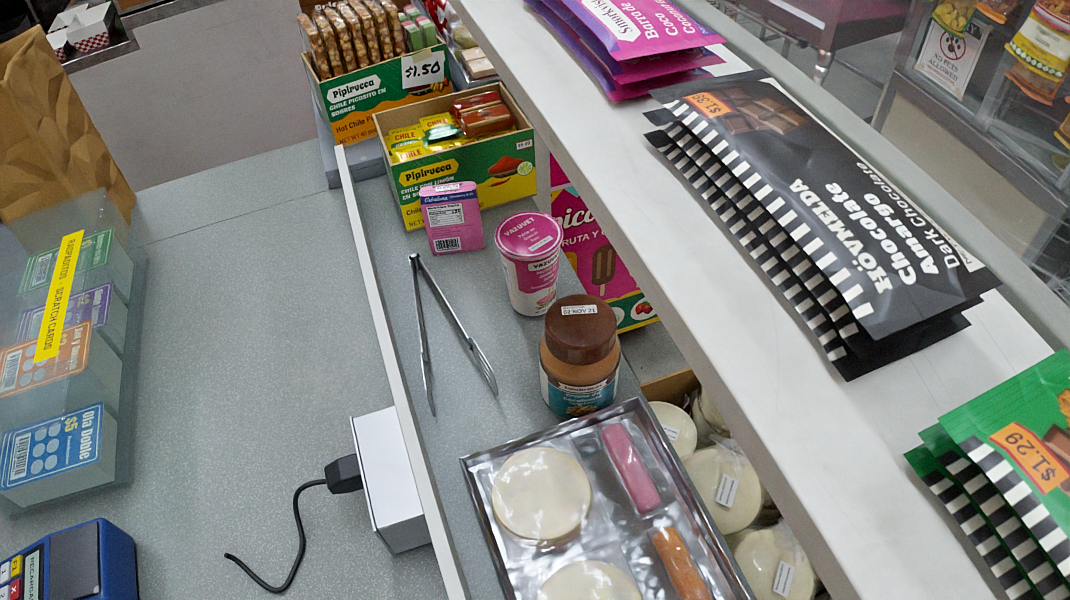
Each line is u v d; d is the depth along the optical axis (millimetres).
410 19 892
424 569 532
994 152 1512
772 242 216
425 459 536
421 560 538
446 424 630
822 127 236
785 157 220
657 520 548
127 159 1734
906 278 184
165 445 620
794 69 332
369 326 719
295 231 835
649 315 1754
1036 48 1207
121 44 1491
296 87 1794
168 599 511
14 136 630
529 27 374
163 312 747
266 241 825
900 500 169
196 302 756
